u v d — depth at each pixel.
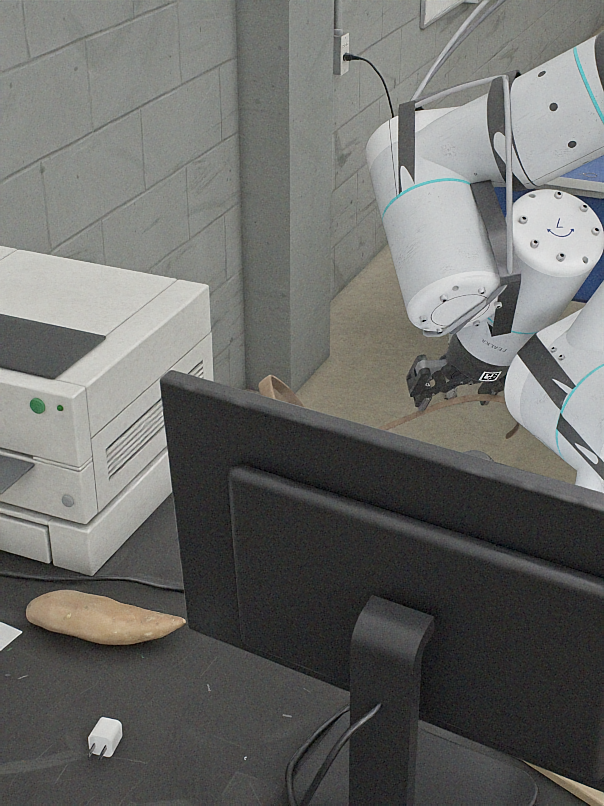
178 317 1.659
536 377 1.181
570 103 1.141
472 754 1.294
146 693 1.391
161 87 2.914
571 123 1.146
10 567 1.592
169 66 2.929
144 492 1.660
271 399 1.109
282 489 1.108
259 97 3.268
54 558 1.586
